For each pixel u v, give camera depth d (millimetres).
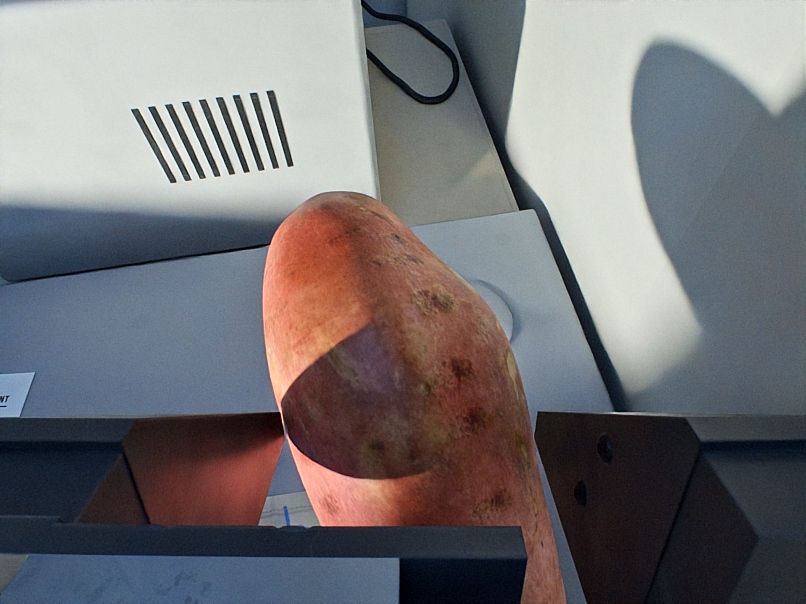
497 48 552
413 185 548
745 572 63
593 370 383
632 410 367
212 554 55
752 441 71
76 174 400
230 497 117
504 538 56
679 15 253
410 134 594
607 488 105
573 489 123
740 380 249
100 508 68
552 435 146
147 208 440
